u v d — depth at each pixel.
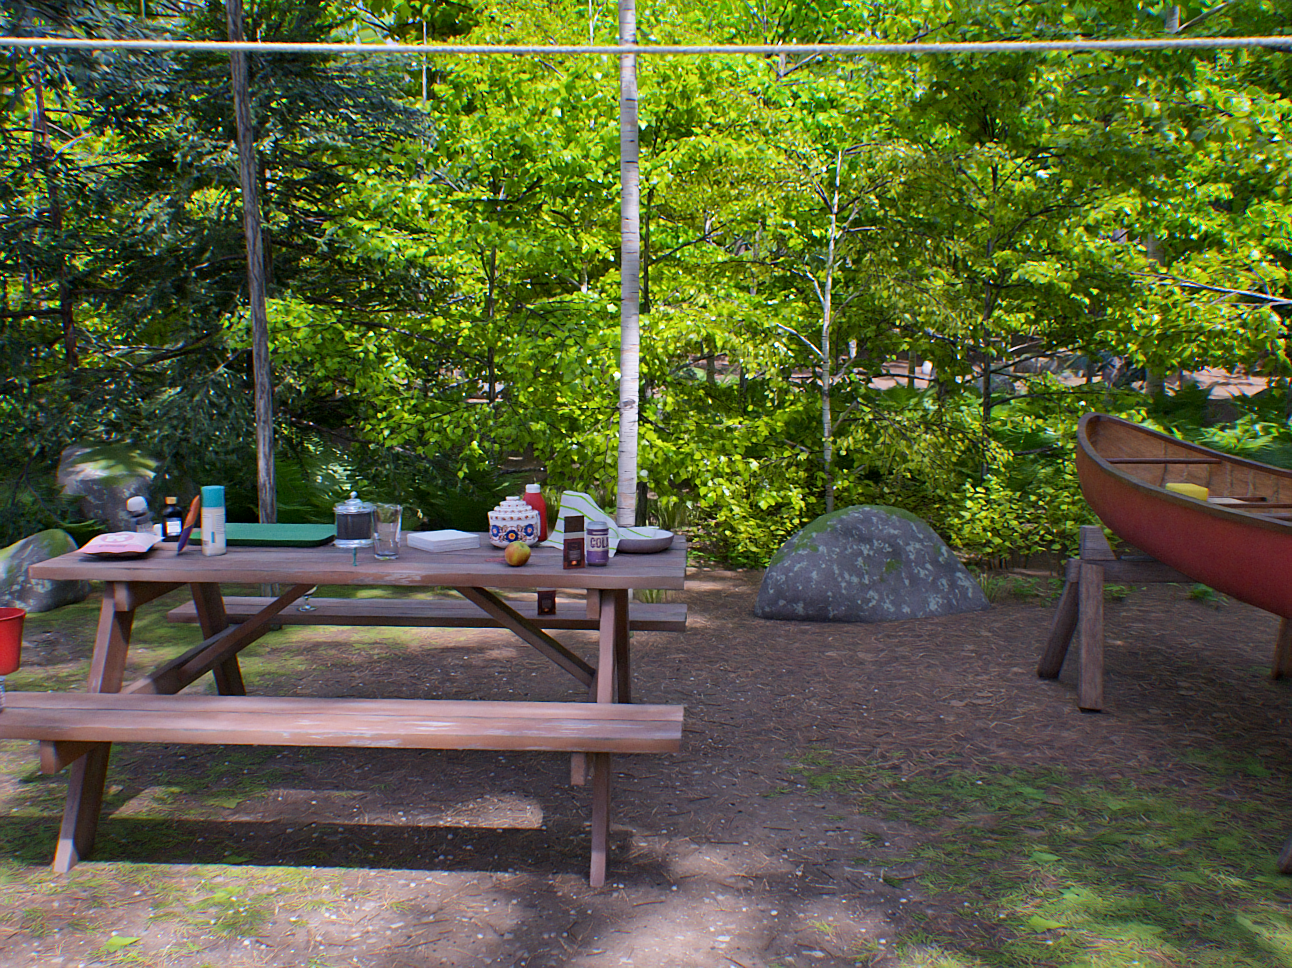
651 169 7.514
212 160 6.930
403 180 7.958
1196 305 10.449
